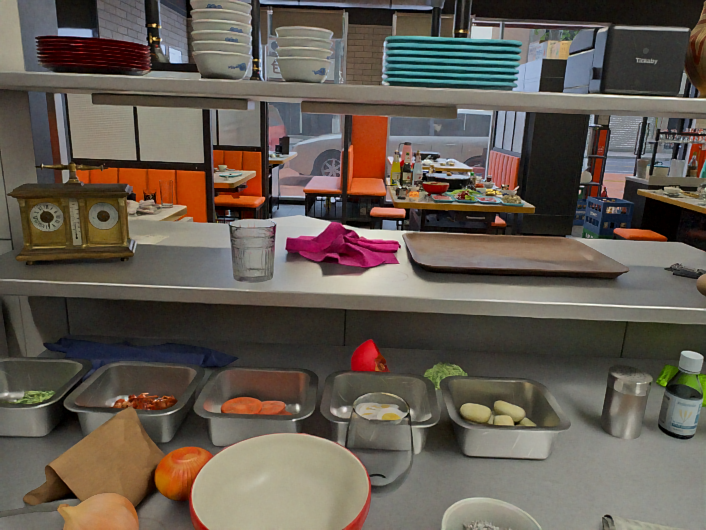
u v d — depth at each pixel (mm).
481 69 973
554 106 884
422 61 972
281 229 1426
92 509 560
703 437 869
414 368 1068
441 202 3553
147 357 1039
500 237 1361
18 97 1129
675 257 1291
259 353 1107
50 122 1235
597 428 883
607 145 7206
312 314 1157
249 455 669
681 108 881
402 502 695
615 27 911
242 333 1172
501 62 969
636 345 1164
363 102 985
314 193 6233
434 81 980
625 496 723
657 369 1107
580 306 932
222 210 5633
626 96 878
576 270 1064
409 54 970
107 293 940
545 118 5962
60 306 1162
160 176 3499
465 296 943
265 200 5552
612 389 854
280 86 882
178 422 809
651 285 1054
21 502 668
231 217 6409
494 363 1105
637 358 1172
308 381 882
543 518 677
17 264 1025
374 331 1165
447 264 1132
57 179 1270
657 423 905
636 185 4980
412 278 1037
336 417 763
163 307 1159
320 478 673
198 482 598
